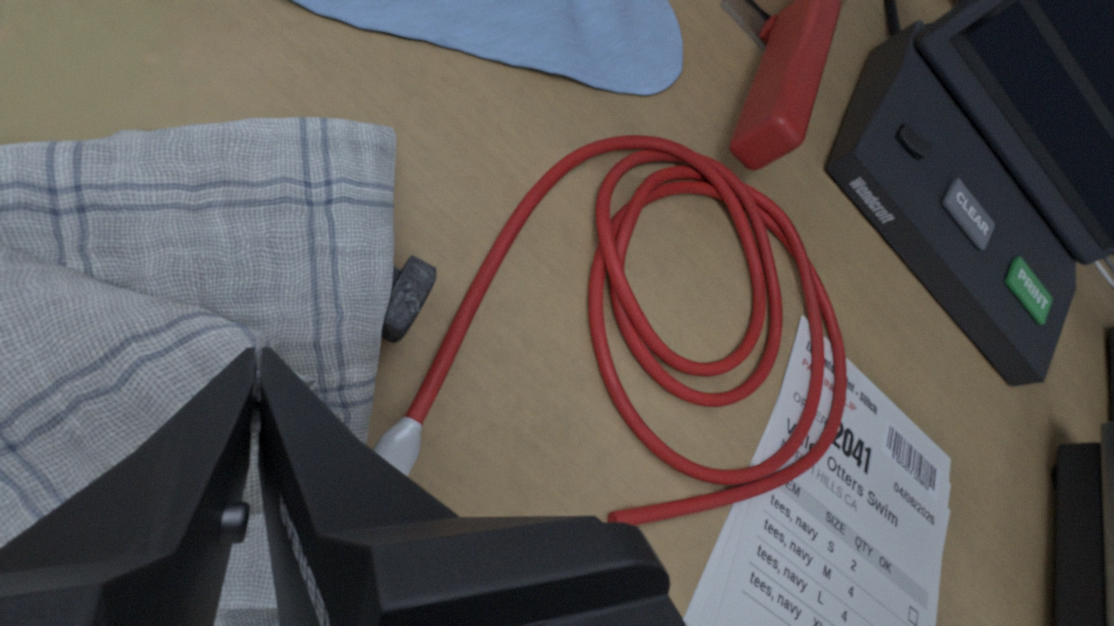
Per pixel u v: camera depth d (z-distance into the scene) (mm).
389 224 168
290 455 80
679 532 231
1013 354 394
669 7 321
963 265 376
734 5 354
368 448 85
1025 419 418
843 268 346
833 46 418
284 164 153
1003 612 336
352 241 158
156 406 116
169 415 117
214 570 83
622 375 238
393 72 220
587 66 269
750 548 247
